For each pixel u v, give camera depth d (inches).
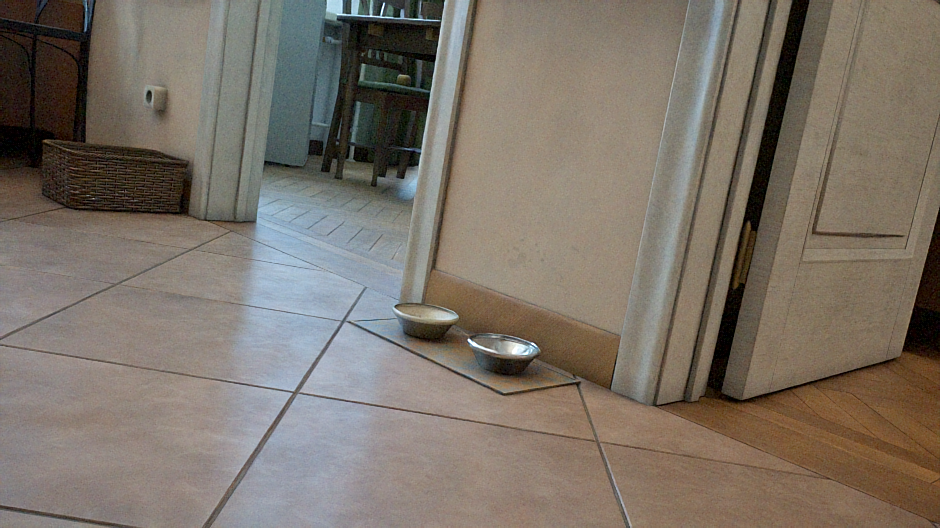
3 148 127.72
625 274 57.19
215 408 43.08
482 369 56.83
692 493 42.47
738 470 46.65
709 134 52.68
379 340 60.02
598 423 50.46
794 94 56.12
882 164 68.16
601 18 58.37
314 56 167.89
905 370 79.10
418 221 70.79
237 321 58.85
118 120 111.82
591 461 44.43
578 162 59.83
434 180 69.29
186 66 98.97
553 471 42.31
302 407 45.16
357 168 195.52
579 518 37.66
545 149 61.89
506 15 64.41
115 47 112.27
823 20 54.79
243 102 95.66
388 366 54.52
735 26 51.49
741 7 51.32
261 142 98.37
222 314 59.93
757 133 56.19
